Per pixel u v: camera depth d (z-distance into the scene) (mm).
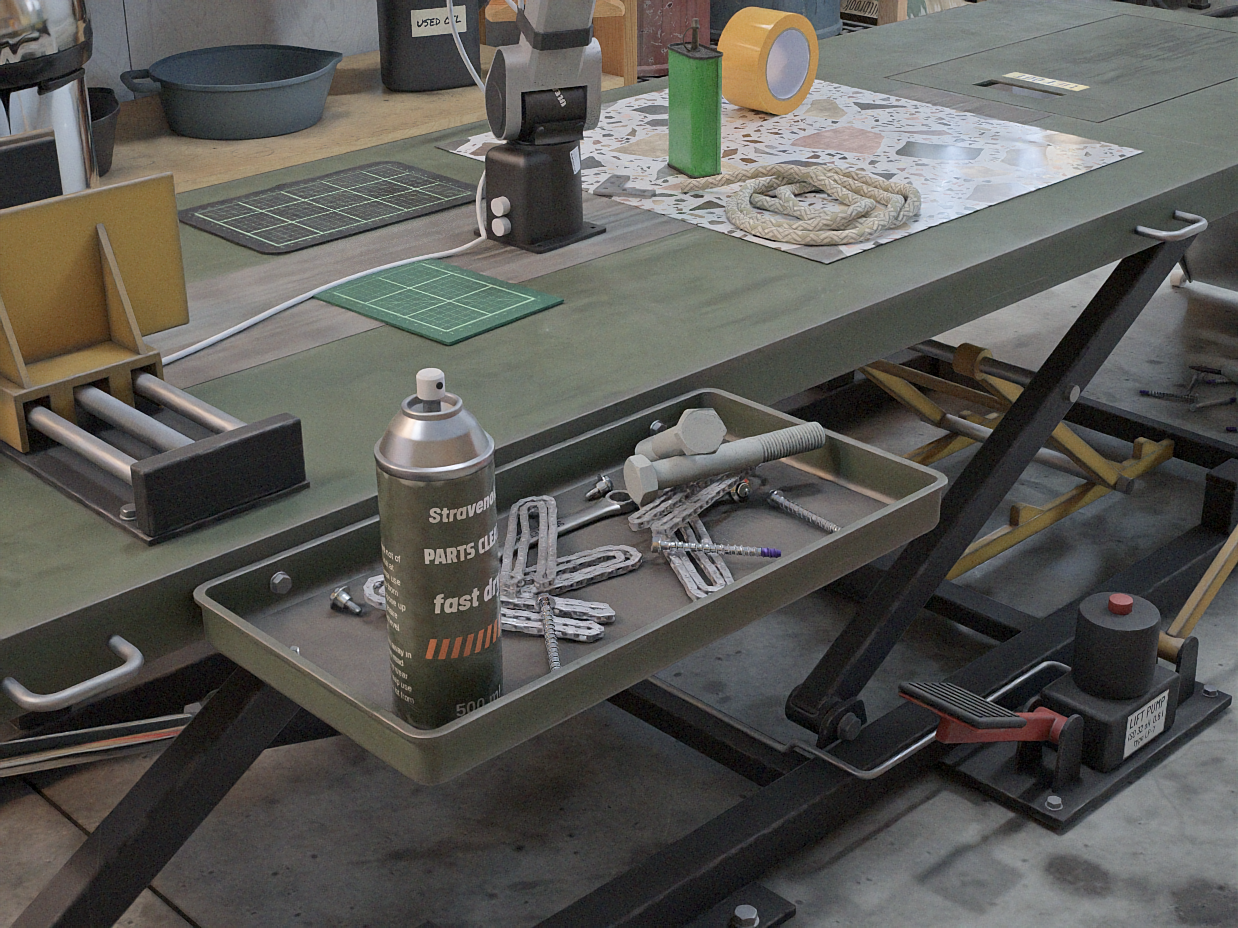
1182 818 1827
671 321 1536
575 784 1891
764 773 1847
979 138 2033
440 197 1847
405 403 1010
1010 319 3083
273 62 3553
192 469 1184
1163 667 1928
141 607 1139
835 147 2005
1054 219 1775
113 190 1330
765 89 2092
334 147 3286
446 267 1654
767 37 2069
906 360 2759
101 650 1128
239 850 1795
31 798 1876
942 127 2076
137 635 1143
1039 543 2358
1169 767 1907
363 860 1780
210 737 1321
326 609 1202
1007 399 2146
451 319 1535
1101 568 2297
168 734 1613
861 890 1732
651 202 1830
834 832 1813
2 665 1082
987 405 2274
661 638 1123
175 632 1163
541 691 1061
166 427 1256
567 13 1602
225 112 3289
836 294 1591
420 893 1734
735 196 1805
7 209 1280
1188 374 2861
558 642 1162
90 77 3545
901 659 2106
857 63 2369
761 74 2079
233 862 1778
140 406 1372
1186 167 1932
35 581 1139
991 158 1961
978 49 2437
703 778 1898
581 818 1838
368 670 1133
